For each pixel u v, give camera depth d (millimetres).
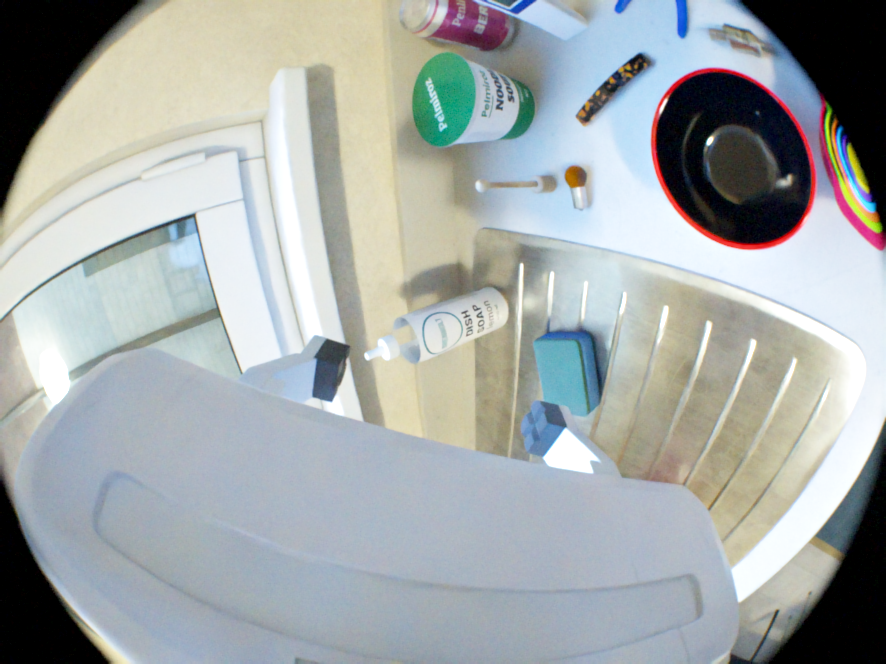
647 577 58
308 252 316
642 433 326
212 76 215
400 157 377
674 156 171
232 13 181
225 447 57
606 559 61
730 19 76
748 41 73
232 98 243
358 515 57
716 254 210
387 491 64
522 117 284
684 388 270
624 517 74
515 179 356
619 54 192
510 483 76
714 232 158
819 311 137
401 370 529
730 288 206
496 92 245
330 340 119
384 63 320
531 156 325
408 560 52
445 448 80
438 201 436
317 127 316
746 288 195
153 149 242
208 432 58
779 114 83
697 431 267
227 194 311
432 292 488
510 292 428
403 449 75
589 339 343
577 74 236
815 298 139
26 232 137
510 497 72
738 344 212
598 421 375
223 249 332
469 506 66
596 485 83
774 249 162
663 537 70
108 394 50
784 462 180
